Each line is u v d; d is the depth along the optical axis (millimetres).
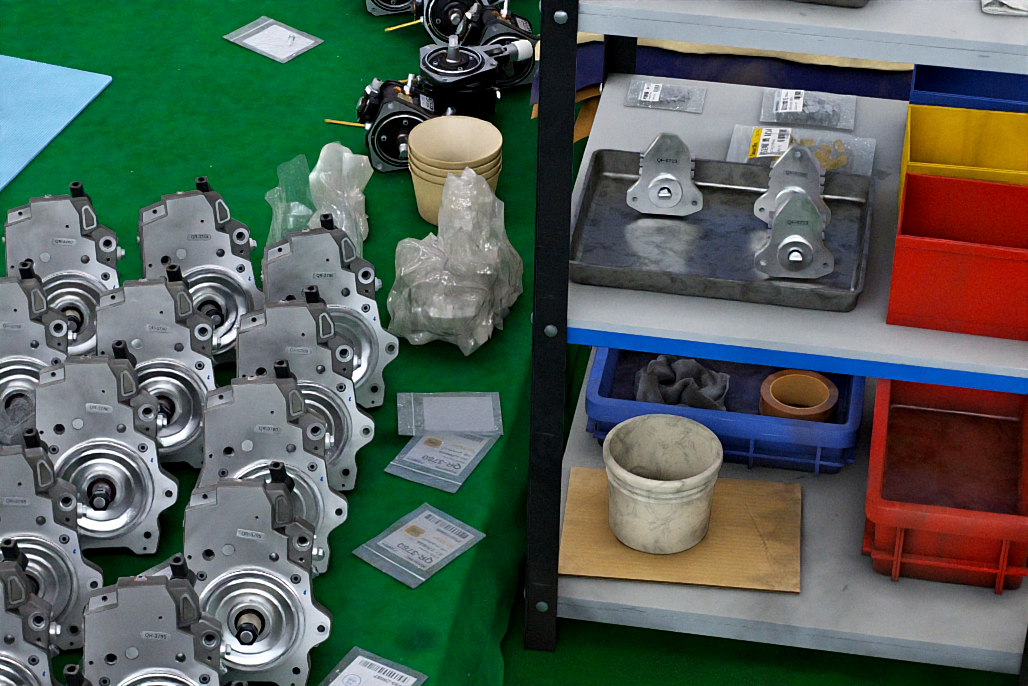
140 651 2743
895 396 3514
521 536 3323
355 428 3220
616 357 3570
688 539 3244
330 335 3187
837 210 3160
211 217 3395
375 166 3889
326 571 3105
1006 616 3170
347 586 3097
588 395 3393
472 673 3060
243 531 2882
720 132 3317
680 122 3336
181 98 4068
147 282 3212
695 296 3000
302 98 4081
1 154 3913
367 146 3887
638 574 3214
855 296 2958
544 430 3047
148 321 3214
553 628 3214
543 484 3091
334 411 3203
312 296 3227
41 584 2947
